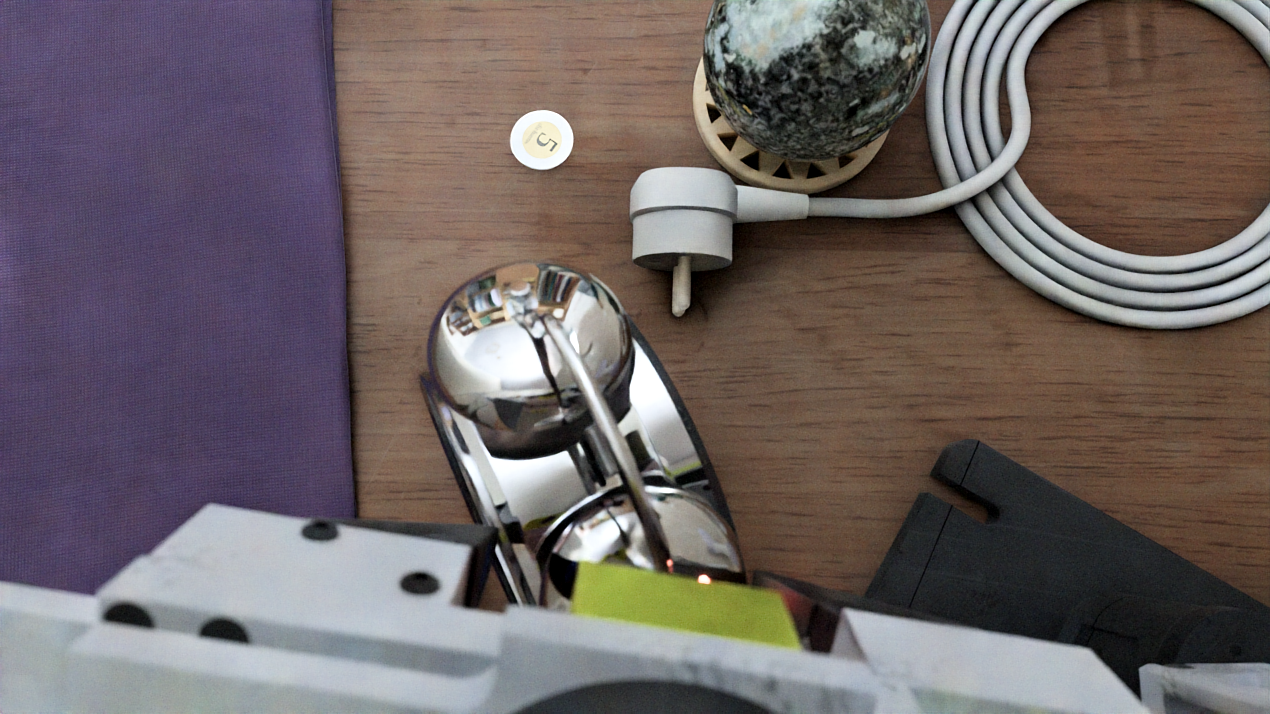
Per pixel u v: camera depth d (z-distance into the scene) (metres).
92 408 0.329
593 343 0.202
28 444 0.326
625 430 0.212
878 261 0.339
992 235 0.333
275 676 0.100
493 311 0.205
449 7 0.357
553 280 0.212
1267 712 0.192
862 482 0.325
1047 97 0.349
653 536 0.168
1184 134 0.346
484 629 0.115
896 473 0.326
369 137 0.349
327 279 0.335
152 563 0.116
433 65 0.353
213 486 0.324
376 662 0.110
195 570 0.117
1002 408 0.329
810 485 0.325
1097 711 0.125
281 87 0.348
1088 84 0.350
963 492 0.321
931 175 0.344
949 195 0.329
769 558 0.321
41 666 0.121
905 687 0.120
